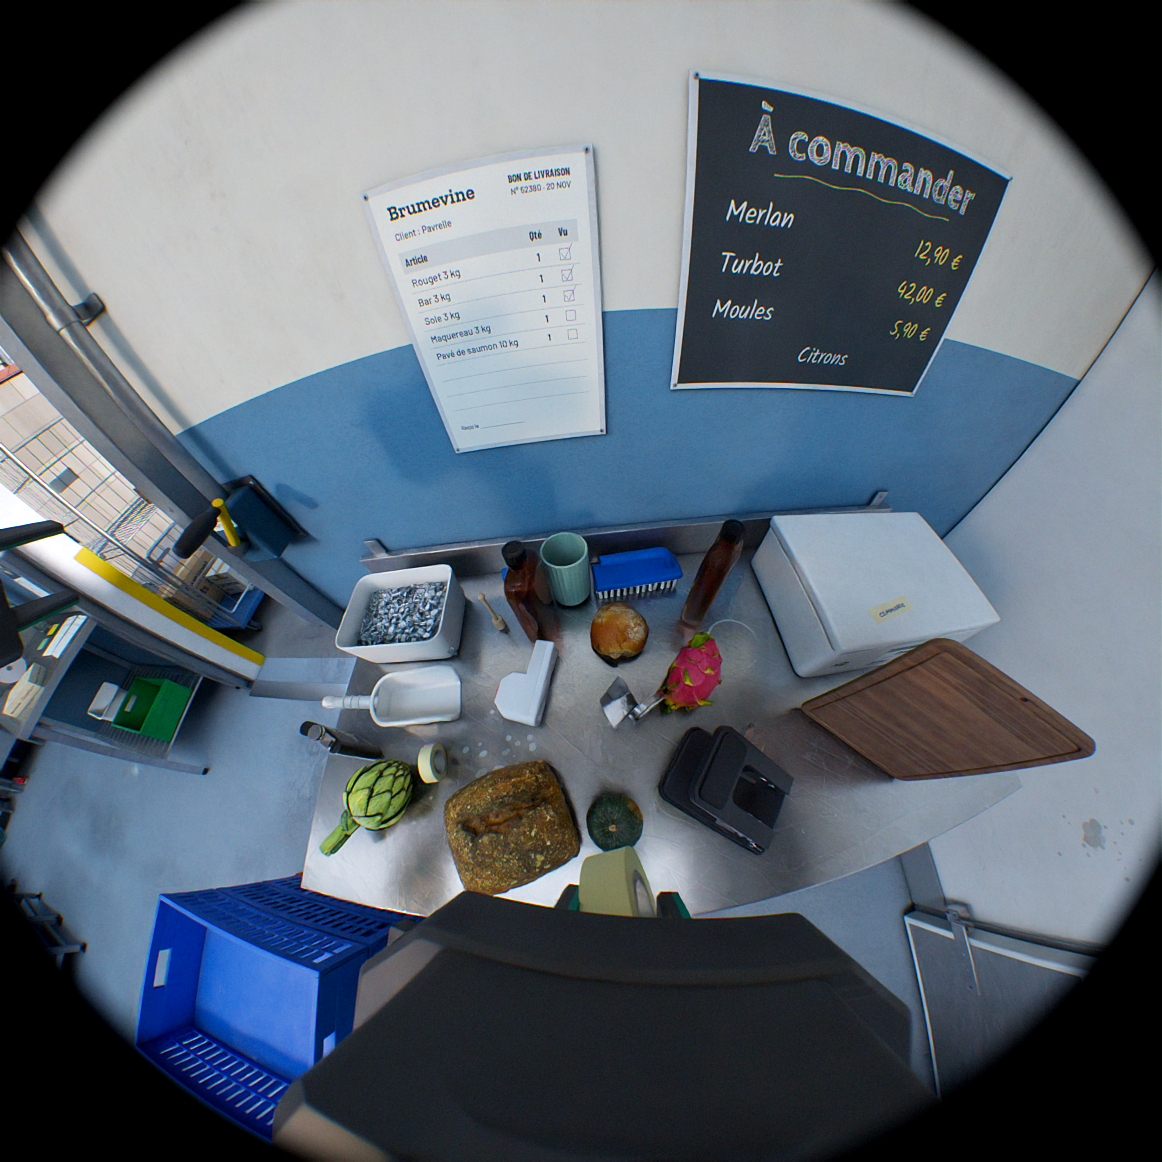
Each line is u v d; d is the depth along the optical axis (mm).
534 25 95
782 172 174
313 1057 202
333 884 295
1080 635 312
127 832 770
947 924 428
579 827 347
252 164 131
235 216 160
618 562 516
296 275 221
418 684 479
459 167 176
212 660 1154
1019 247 158
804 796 331
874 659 385
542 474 471
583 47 110
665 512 552
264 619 1667
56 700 779
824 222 202
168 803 913
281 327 257
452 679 482
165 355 234
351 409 354
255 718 1243
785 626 467
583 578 503
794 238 220
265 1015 286
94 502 1821
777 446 442
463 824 298
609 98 143
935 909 505
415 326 283
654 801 358
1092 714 268
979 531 550
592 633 491
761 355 325
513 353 320
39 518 464
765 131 149
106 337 185
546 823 303
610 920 54
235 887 506
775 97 125
